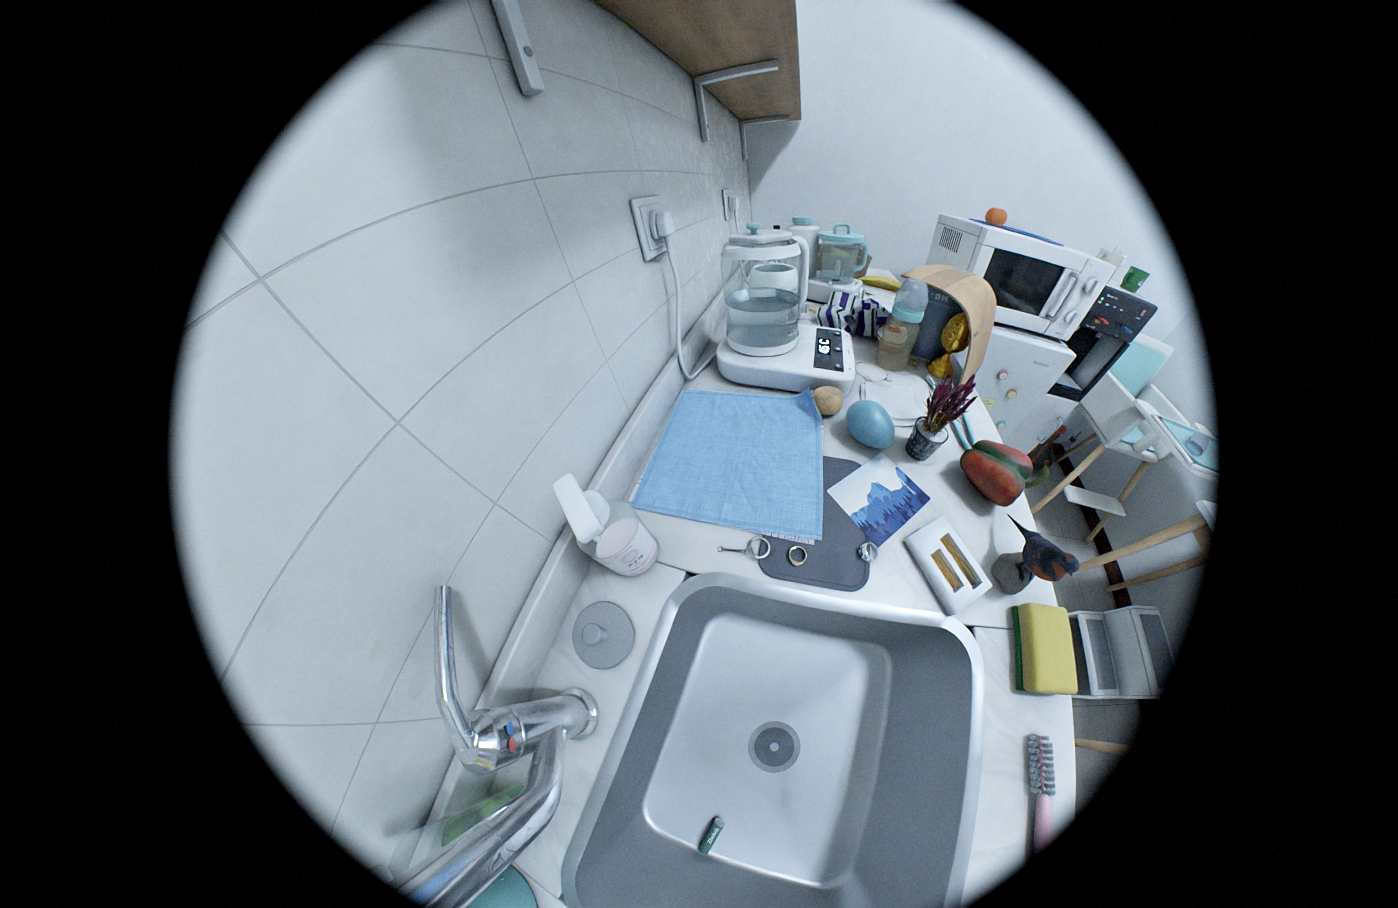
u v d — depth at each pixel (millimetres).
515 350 185
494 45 63
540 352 209
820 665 300
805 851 148
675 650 264
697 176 395
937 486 279
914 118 404
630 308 318
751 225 297
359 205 60
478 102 81
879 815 146
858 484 304
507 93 91
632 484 367
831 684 280
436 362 129
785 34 155
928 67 271
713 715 283
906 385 401
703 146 384
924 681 204
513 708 131
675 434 410
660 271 363
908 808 124
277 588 52
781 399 421
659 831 185
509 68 81
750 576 266
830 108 478
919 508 268
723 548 291
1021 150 308
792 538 280
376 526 104
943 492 272
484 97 82
